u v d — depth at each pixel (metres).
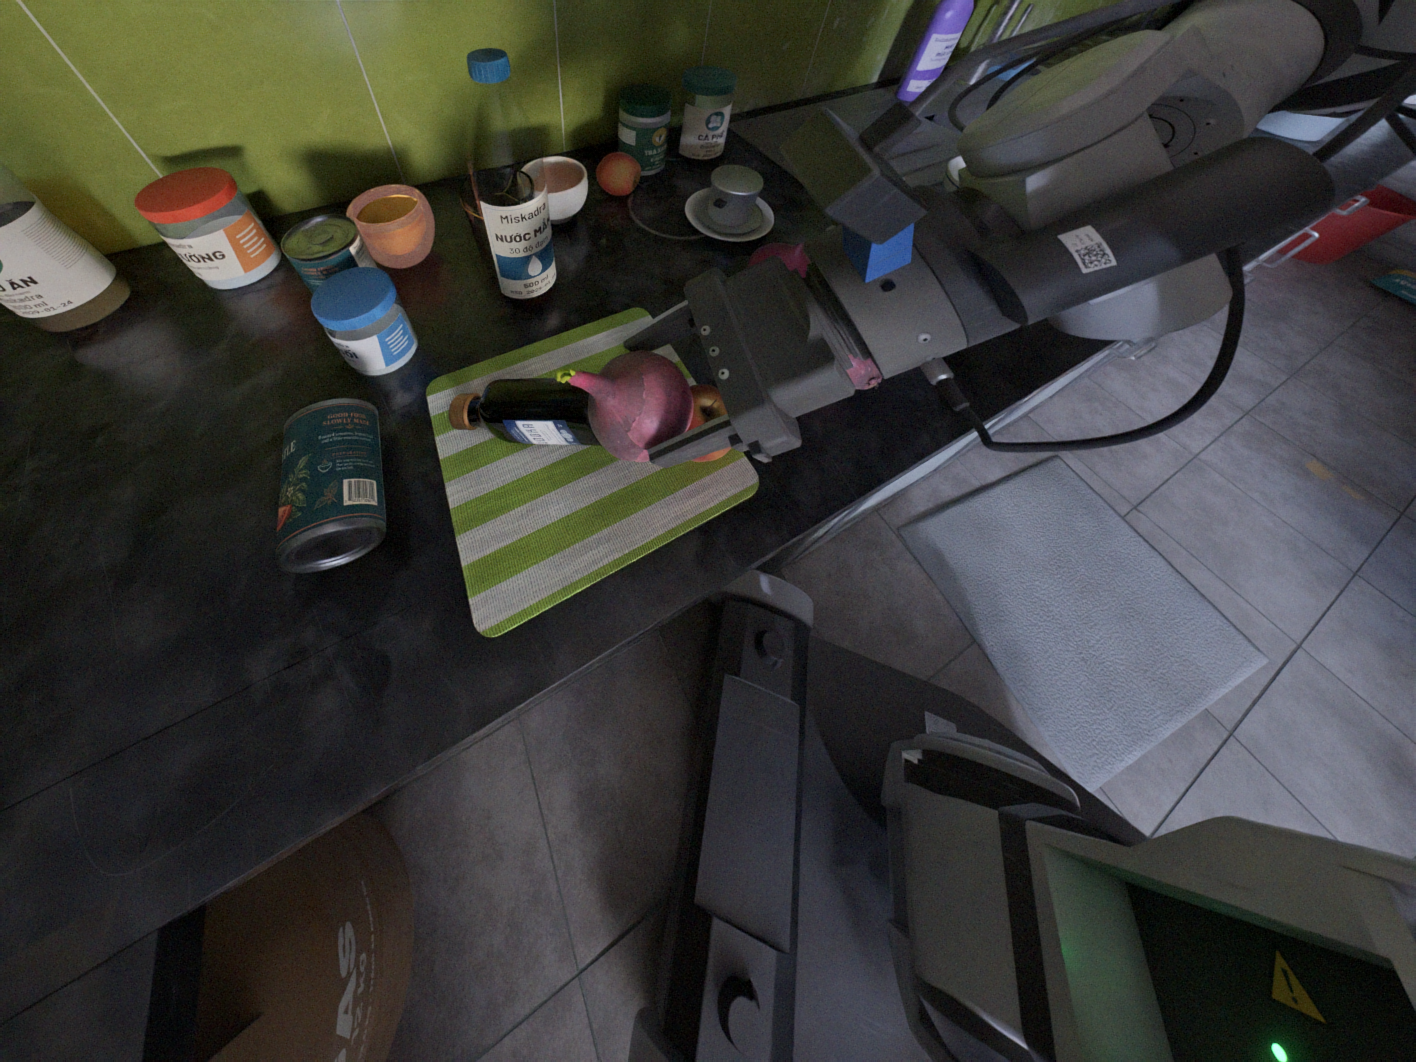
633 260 0.581
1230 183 0.164
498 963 0.681
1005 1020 0.296
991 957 0.315
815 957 0.594
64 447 0.400
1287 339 1.546
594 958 0.686
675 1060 0.546
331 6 0.508
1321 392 1.402
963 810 0.366
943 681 0.914
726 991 0.544
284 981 0.444
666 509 0.370
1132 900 0.306
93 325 0.493
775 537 0.360
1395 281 1.693
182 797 0.261
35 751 0.272
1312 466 1.238
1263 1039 0.243
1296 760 0.846
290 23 0.503
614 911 0.715
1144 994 0.281
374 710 0.287
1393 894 0.212
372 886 0.586
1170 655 0.947
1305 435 1.301
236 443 0.405
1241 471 1.225
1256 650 0.955
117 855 0.246
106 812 0.256
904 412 0.439
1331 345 1.531
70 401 0.430
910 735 0.740
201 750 0.274
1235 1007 0.254
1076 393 1.383
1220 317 1.610
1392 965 0.211
